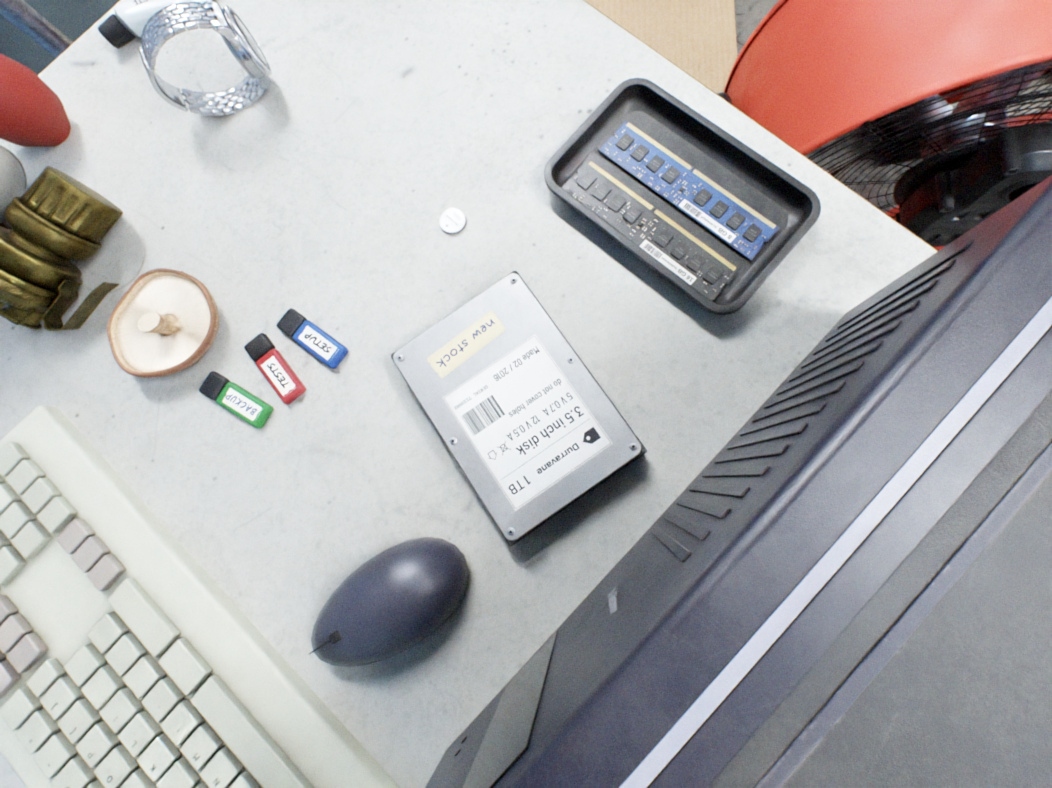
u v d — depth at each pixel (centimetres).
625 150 38.5
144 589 35.2
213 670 33.8
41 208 36.9
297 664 34.7
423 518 35.7
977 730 15.5
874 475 16.9
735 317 36.0
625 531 34.2
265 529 36.7
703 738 16.0
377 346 38.3
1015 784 15.2
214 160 42.8
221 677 33.6
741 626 16.4
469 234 39.3
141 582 35.3
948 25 52.0
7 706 33.3
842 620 16.2
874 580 16.3
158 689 33.0
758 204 37.0
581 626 26.9
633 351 36.3
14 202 36.7
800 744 15.8
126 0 44.2
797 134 63.4
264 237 41.0
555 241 38.4
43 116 41.5
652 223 37.2
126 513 36.5
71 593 35.4
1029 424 16.9
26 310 38.5
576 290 37.6
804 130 62.5
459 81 41.8
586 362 36.5
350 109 42.4
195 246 41.5
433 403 34.5
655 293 36.9
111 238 42.4
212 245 41.4
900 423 17.1
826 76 60.7
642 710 16.3
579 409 33.4
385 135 41.6
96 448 39.1
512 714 23.8
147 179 43.2
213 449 38.2
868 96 56.4
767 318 35.8
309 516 36.5
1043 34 47.6
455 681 33.5
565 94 40.6
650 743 16.1
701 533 20.6
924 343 17.5
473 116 41.1
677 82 39.8
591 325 37.0
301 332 38.4
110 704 33.0
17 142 42.1
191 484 37.8
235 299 40.3
